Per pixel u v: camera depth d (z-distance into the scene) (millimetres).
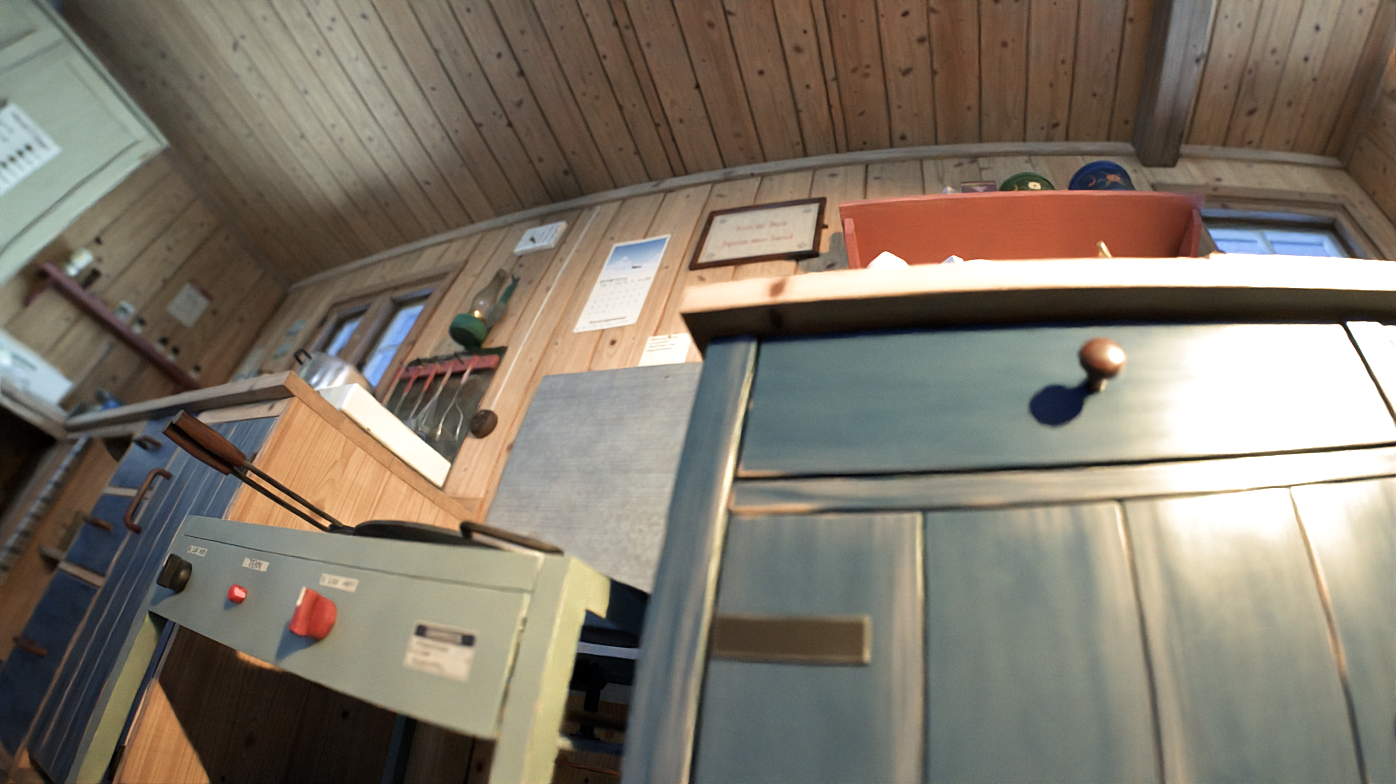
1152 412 375
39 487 804
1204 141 1595
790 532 361
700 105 1620
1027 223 1261
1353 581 279
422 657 316
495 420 1292
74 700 386
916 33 1416
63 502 731
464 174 1772
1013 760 264
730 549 359
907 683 297
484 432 1267
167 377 1505
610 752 369
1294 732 240
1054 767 258
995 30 1389
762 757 281
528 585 346
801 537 358
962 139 1705
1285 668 261
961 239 1315
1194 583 302
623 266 1597
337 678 309
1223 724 252
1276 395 367
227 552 396
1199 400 375
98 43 955
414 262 1946
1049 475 362
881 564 341
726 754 284
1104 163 1260
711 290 463
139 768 352
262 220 1817
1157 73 1336
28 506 768
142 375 1388
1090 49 1401
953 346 434
